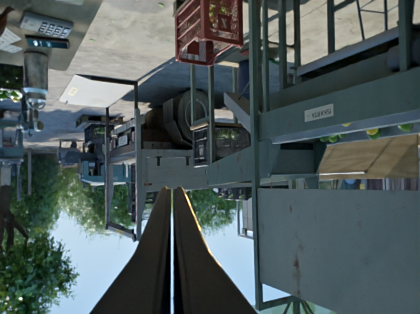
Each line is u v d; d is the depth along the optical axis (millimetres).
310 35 3867
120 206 18915
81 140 12339
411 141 3719
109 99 6207
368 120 1857
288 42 4033
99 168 10584
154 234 76
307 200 1970
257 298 2341
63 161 12570
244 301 60
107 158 6850
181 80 5357
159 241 74
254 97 2380
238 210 8397
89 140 8074
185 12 2864
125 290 62
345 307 1760
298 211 2030
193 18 2742
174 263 83
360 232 1684
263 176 2653
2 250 11483
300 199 2016
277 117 2225
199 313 57
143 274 65
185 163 5642
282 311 5393
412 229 1475
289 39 3948
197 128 3537
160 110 7058
